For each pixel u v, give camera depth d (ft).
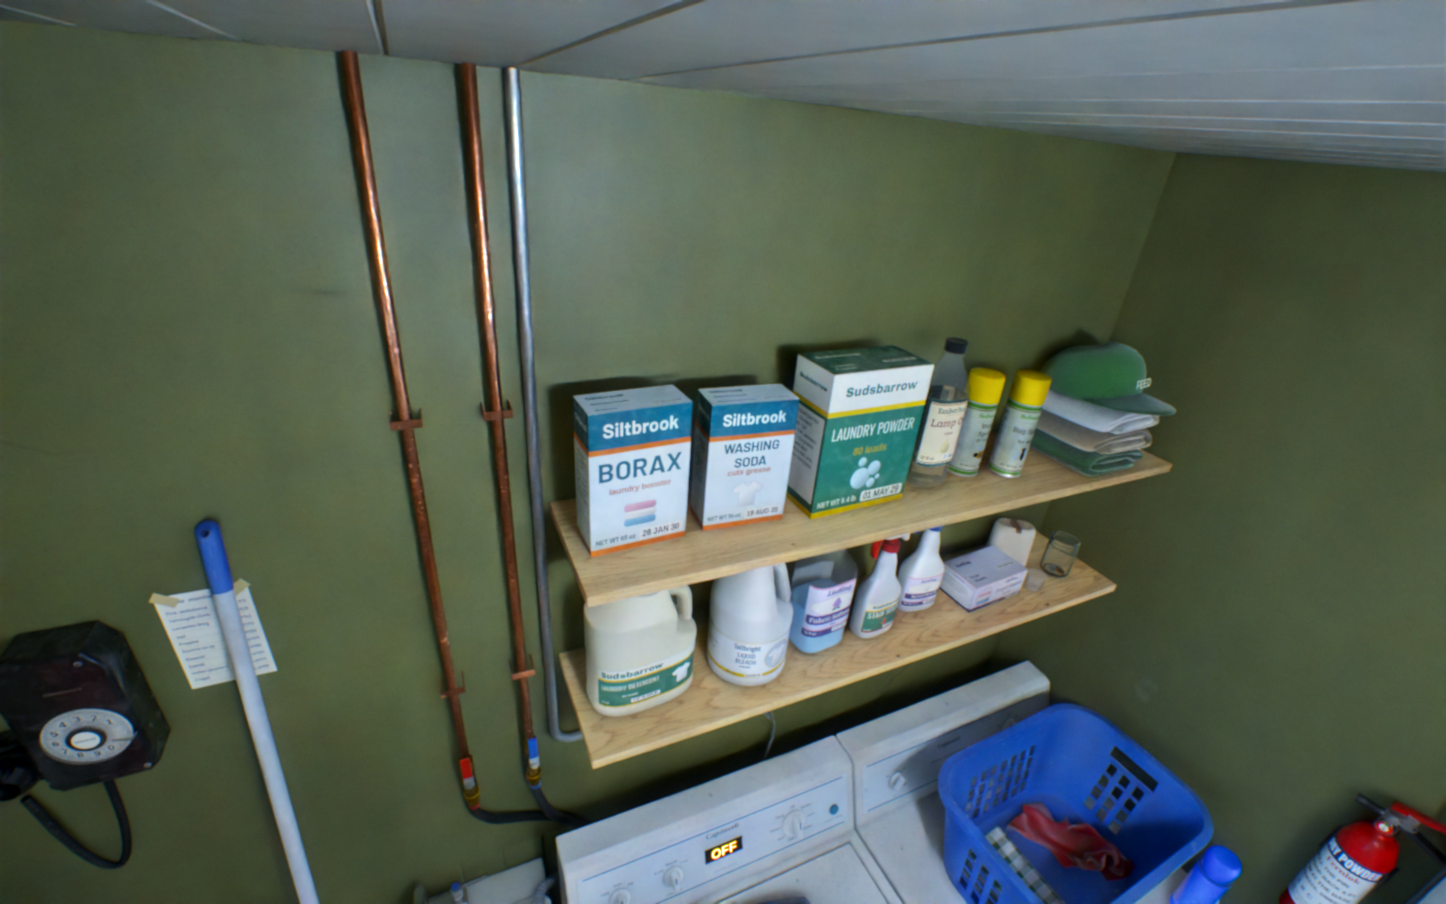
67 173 1.997
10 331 2.108
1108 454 4.142
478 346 2.822
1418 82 0.938
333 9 1.223
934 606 4.512
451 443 2.970
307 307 2.466
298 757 3.386
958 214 3.628
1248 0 0.628
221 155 2.146
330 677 3.251
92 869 3.155
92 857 2.933
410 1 1.078
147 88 1.990
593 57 1.773
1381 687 3.549
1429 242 3.147
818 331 3.583
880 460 3.427
